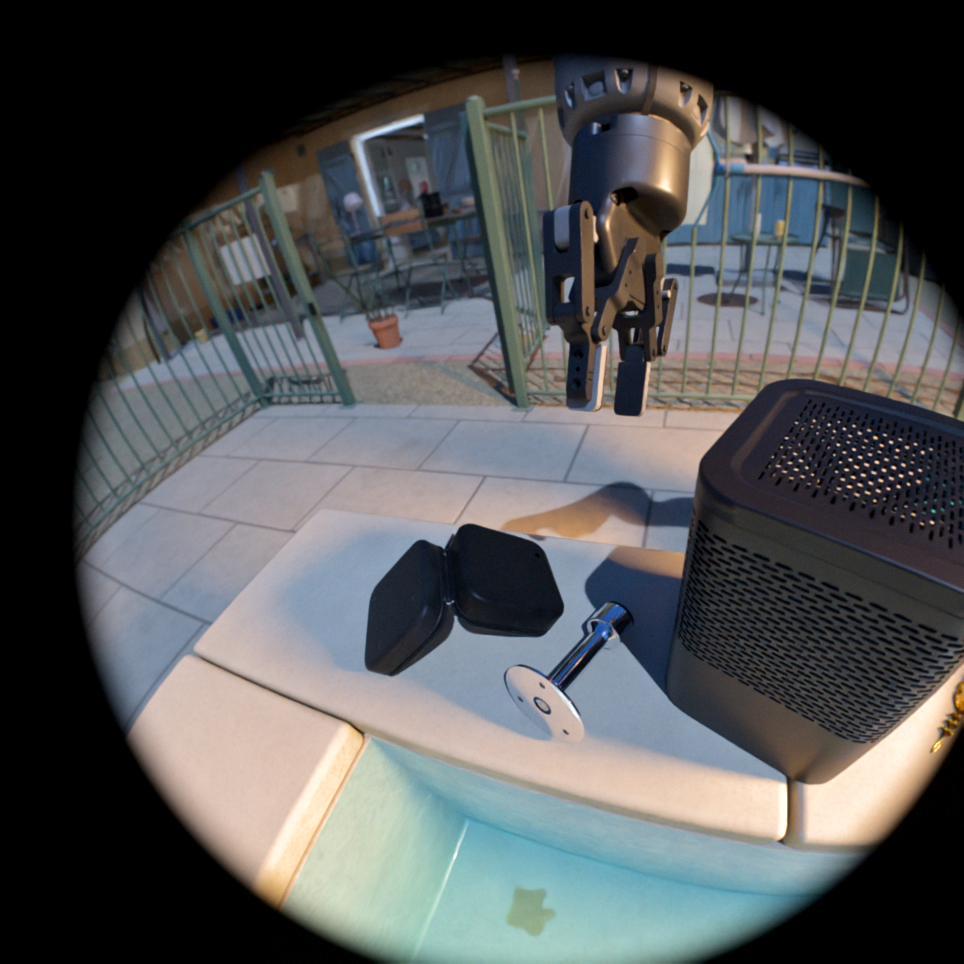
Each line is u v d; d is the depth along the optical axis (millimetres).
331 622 411
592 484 1387
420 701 336
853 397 219
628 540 1167
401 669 361
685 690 281
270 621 421
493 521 1305
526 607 332
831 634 168
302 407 2300
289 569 480
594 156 208
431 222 4136
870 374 1338
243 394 2710
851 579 147
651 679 326
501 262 1470
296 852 270
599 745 293
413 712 329
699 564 206
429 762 350
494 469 1531
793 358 1400
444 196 5711
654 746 287
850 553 142
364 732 359
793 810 245
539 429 1717
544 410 1839
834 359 1913
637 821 283
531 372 2202
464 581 322
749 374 1879
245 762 306
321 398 2362
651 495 1305
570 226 194
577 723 266
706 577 204
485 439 1711
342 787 323
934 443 183
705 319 2556
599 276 230
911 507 154
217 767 303
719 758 273
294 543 517
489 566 347
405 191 9127
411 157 9124
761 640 200
